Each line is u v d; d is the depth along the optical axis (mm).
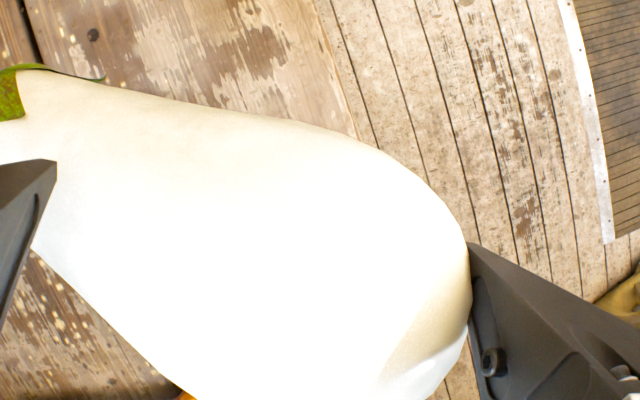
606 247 1266
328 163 110
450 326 108
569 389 79
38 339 270
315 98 242
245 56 235
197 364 104
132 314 110
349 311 97
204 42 231
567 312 96
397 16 1074
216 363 102
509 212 1218
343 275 98
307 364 96
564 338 83
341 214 102
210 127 119
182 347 104
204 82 237
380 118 1135
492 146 1168
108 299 114
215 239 101
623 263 1285
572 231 1244
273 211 102
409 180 117
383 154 123
